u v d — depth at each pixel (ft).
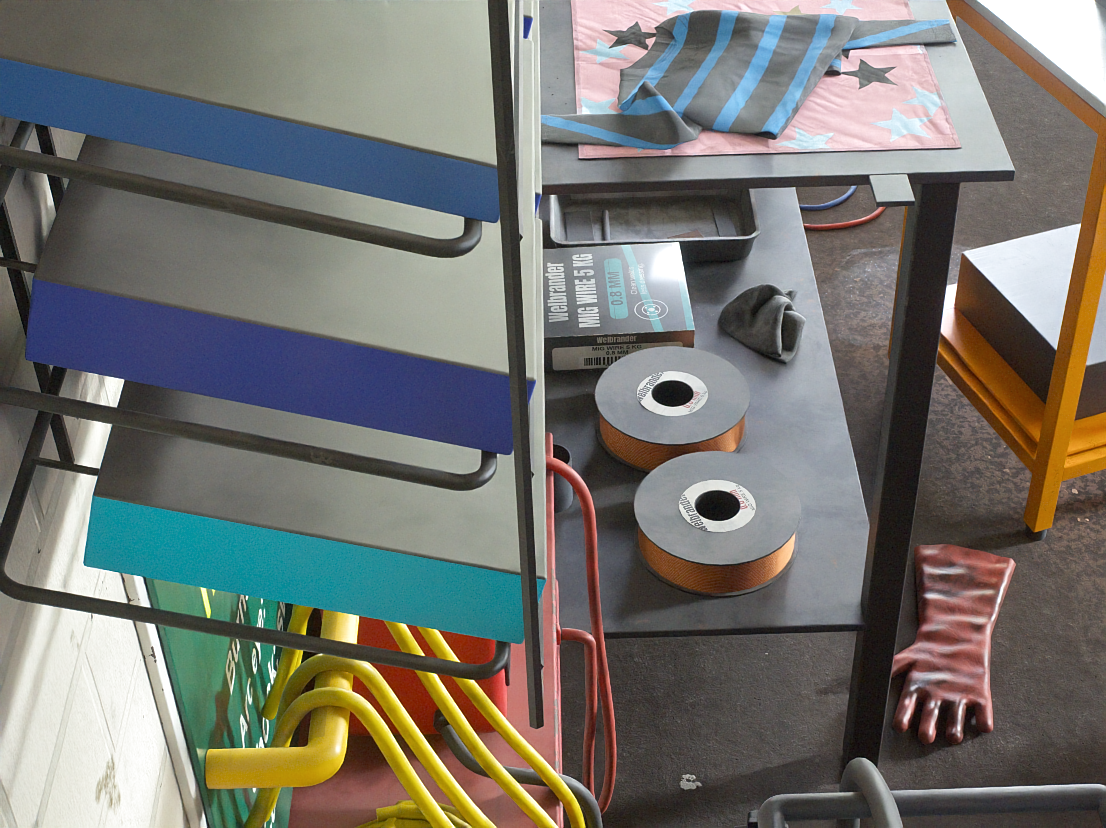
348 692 3.201
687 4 6.080
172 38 1.687
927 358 5.788
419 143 1.662
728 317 8.043
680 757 7.277
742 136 5.395
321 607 2.052
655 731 7.388
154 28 1.692
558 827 3.930
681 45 5.832
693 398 7.385
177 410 2.074
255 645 3.658
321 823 4.056
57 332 1.788
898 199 5.105
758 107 5.483
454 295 1.911
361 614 2.060
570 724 7.431
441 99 1.735
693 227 8.678
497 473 2.143
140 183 1.612
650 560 6.857
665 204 8.845
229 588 2.030
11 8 1.650
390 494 2.063
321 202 1.977
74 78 1.600
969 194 10.474
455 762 4.183
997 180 5.228
